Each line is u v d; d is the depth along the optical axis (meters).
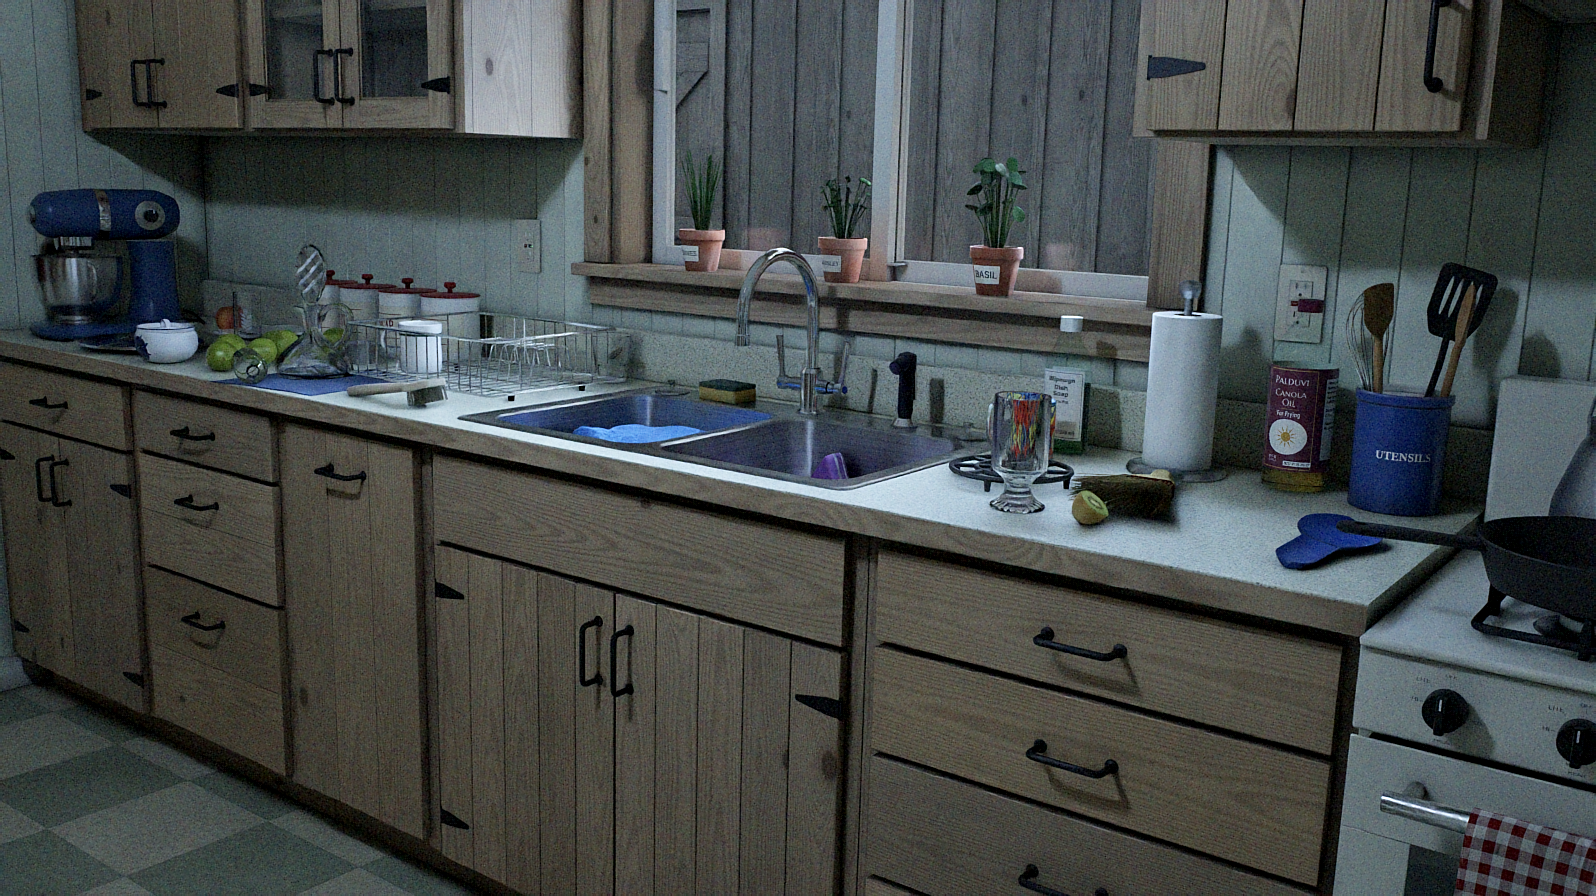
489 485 2.328
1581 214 1.857
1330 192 2.047
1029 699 1.760
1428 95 1.636
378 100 2.785
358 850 2.786
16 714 3.413
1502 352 1.938
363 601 2.587
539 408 2.512
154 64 3.256
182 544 2.950
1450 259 1.962
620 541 2.160
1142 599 1.666
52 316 3.537
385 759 2.614
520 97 2.770
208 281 3.824
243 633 2.853
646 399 2.699
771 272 2.802
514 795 2.400
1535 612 1.525
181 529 2.944
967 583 1.792
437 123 2.688
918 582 1.837
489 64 2.697
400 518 2.485
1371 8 1.660
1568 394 1.805
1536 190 1.886
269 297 3.660
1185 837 1.658
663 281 2.780
